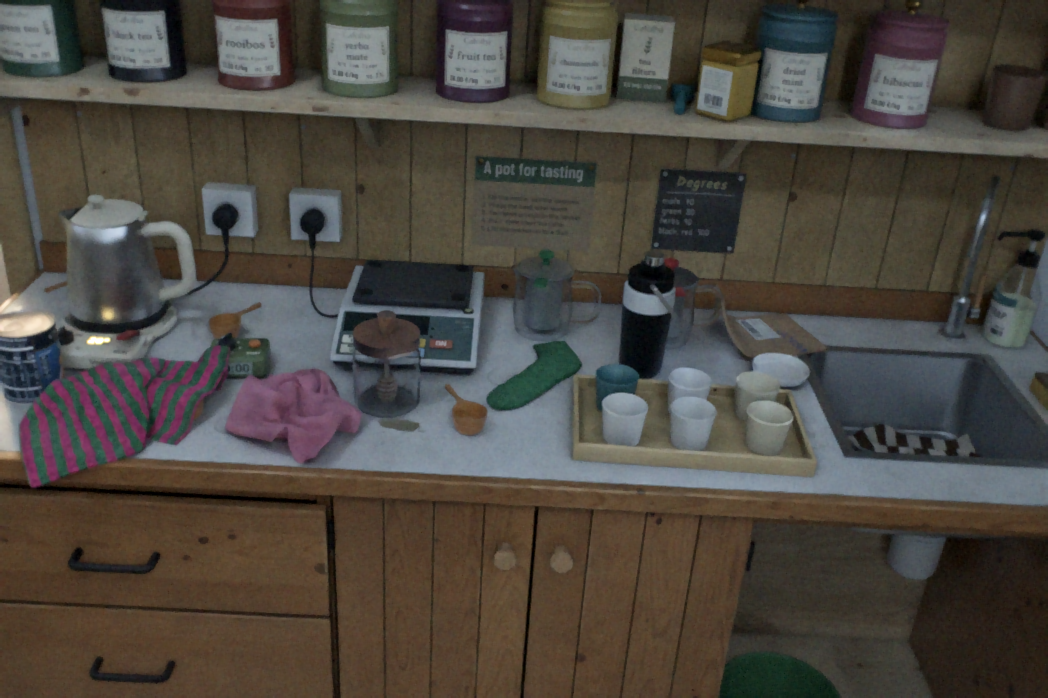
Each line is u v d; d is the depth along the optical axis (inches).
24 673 62.63
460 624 60.44
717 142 69.19
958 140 61.17
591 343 69.32
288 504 56.99
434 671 62.26
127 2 59.48
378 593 59.38
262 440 56.93
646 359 64.34
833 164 69.83
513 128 68.88
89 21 65.86
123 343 62.93
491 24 60.06
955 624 81.53
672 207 71.24
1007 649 73.15
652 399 62.65
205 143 69.59
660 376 65.86
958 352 71.26
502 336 69.47
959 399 71.56
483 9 59.50
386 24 60.27
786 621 89.48
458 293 67.23
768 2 64.88
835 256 73.03
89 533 57.48
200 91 60.76
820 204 71.20
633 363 64.66
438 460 56.20
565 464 56.56
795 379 65.90
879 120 62.50
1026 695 70.24
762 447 57.57
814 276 73.78
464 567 58.41
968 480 57.43
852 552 85.81
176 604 59.88
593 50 60.47
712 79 60.92
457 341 64.61
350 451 56.48
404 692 63.12
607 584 58.89
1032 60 66.41
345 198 71.34
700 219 71.64
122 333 62.69
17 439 55.68
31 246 73.46
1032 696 69.46
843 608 88.71
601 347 68.89
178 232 64.27
